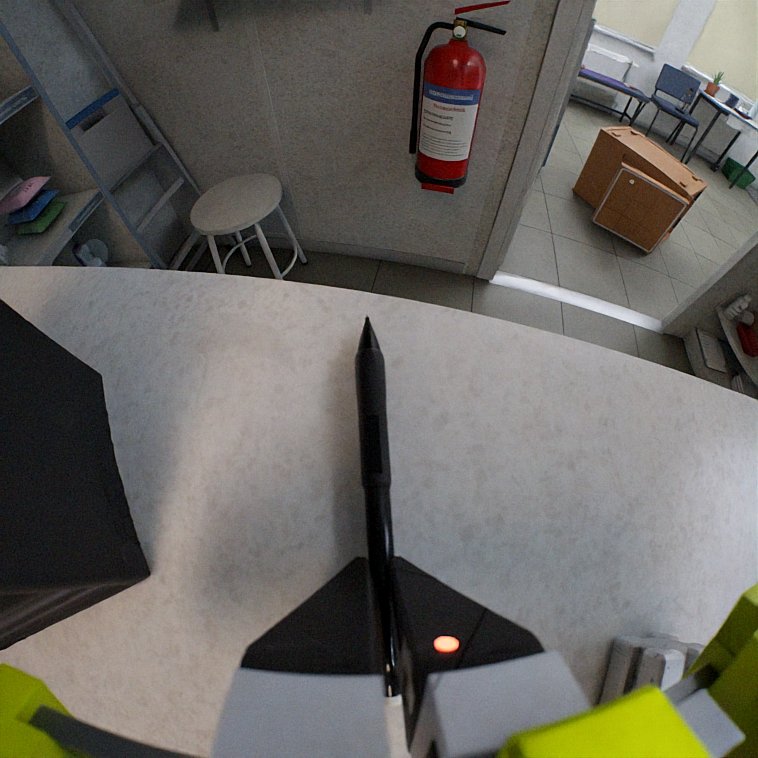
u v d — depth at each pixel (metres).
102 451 0.109
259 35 0.547
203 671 0.086
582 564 0.103
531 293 1.296
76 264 0.798
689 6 1.148
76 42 0.441
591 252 1.424
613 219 1.380
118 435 0.122
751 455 0.116
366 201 1.086
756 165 2.045
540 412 0.128
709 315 1.039
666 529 0.106
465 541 0.109
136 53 0.546
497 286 1.304
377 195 1.052
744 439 0.120
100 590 0.085
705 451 0.119
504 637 0.054
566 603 0.098
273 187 0.888
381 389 0.121
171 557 0.104
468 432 0.125
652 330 1.245
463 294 1.283
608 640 0.090
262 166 0.987
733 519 0.104
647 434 0.123
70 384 0.104
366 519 0.106
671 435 0.123
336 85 0.689
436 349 0.139
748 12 0.912
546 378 0.134
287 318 0.145
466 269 1.300
